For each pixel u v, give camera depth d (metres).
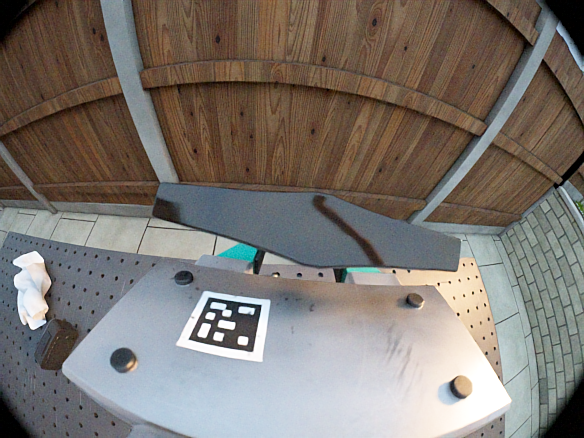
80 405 0.191
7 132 0.488
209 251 1.315
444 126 0.762
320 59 0.594
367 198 1.179
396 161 0.978
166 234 1.347
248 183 1.137
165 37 0.479
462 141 0.811
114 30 0.371
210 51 0.555
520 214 1.356
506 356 0.889
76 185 1.014
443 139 0.824
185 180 1.102
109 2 0.278
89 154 0.861
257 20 0.476
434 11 0.365
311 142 0.910
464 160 0.863
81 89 0.516
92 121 0.696
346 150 0.942
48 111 0.530
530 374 0.711
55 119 0.612
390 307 0.053
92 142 0.798
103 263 0.404
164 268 0.061
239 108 0.762
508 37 0.312
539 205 1.128
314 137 0.886
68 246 0.406
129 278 0.398
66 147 0.779
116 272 0.399
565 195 0.789
